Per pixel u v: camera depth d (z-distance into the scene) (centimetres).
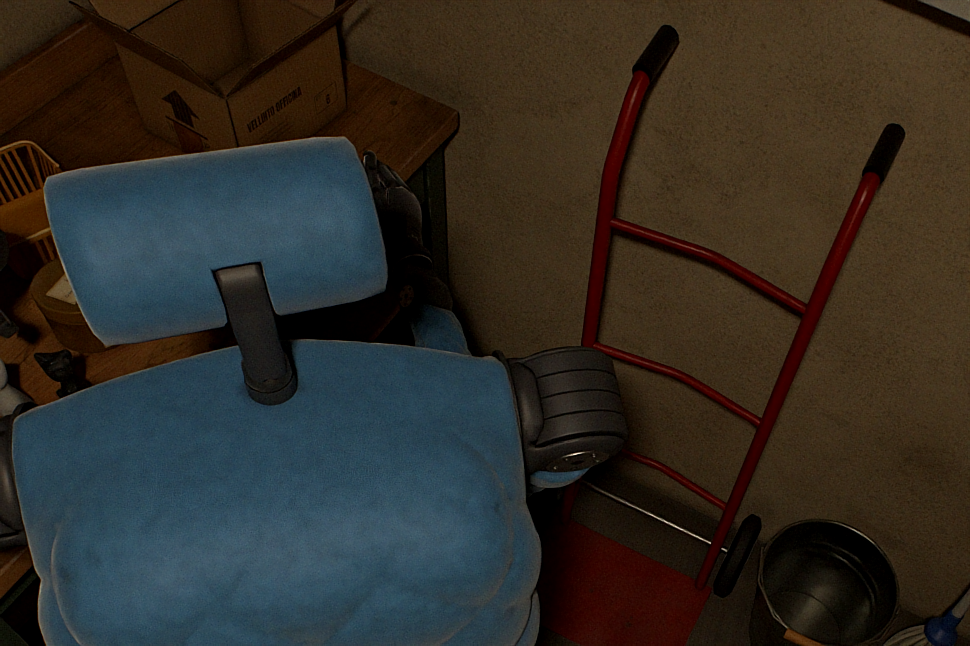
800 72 137.9
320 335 181.8
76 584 68.7
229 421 75.0
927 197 144.7
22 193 138.3
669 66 145.7
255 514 71.3
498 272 197.1
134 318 63.7
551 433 86.4
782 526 223.9
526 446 86.5
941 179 141.6
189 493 71.0
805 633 220.0
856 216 132.1
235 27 154.6
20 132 144.1
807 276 165.3
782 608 222.3
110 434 73.0
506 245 190.1
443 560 75.1
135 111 150.4
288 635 74.3
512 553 79.9
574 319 198.5
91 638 69.6
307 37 137.8
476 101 165.9
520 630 87.4
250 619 72.2
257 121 141.3
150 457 72.2
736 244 166.3
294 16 148.9
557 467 91.0
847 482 202.3
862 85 135.7
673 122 152.9
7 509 74.3
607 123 158.2
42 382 123.2
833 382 181.9
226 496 71.4
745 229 163.1
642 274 180.9
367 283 69.7
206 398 76.0
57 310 120.1
